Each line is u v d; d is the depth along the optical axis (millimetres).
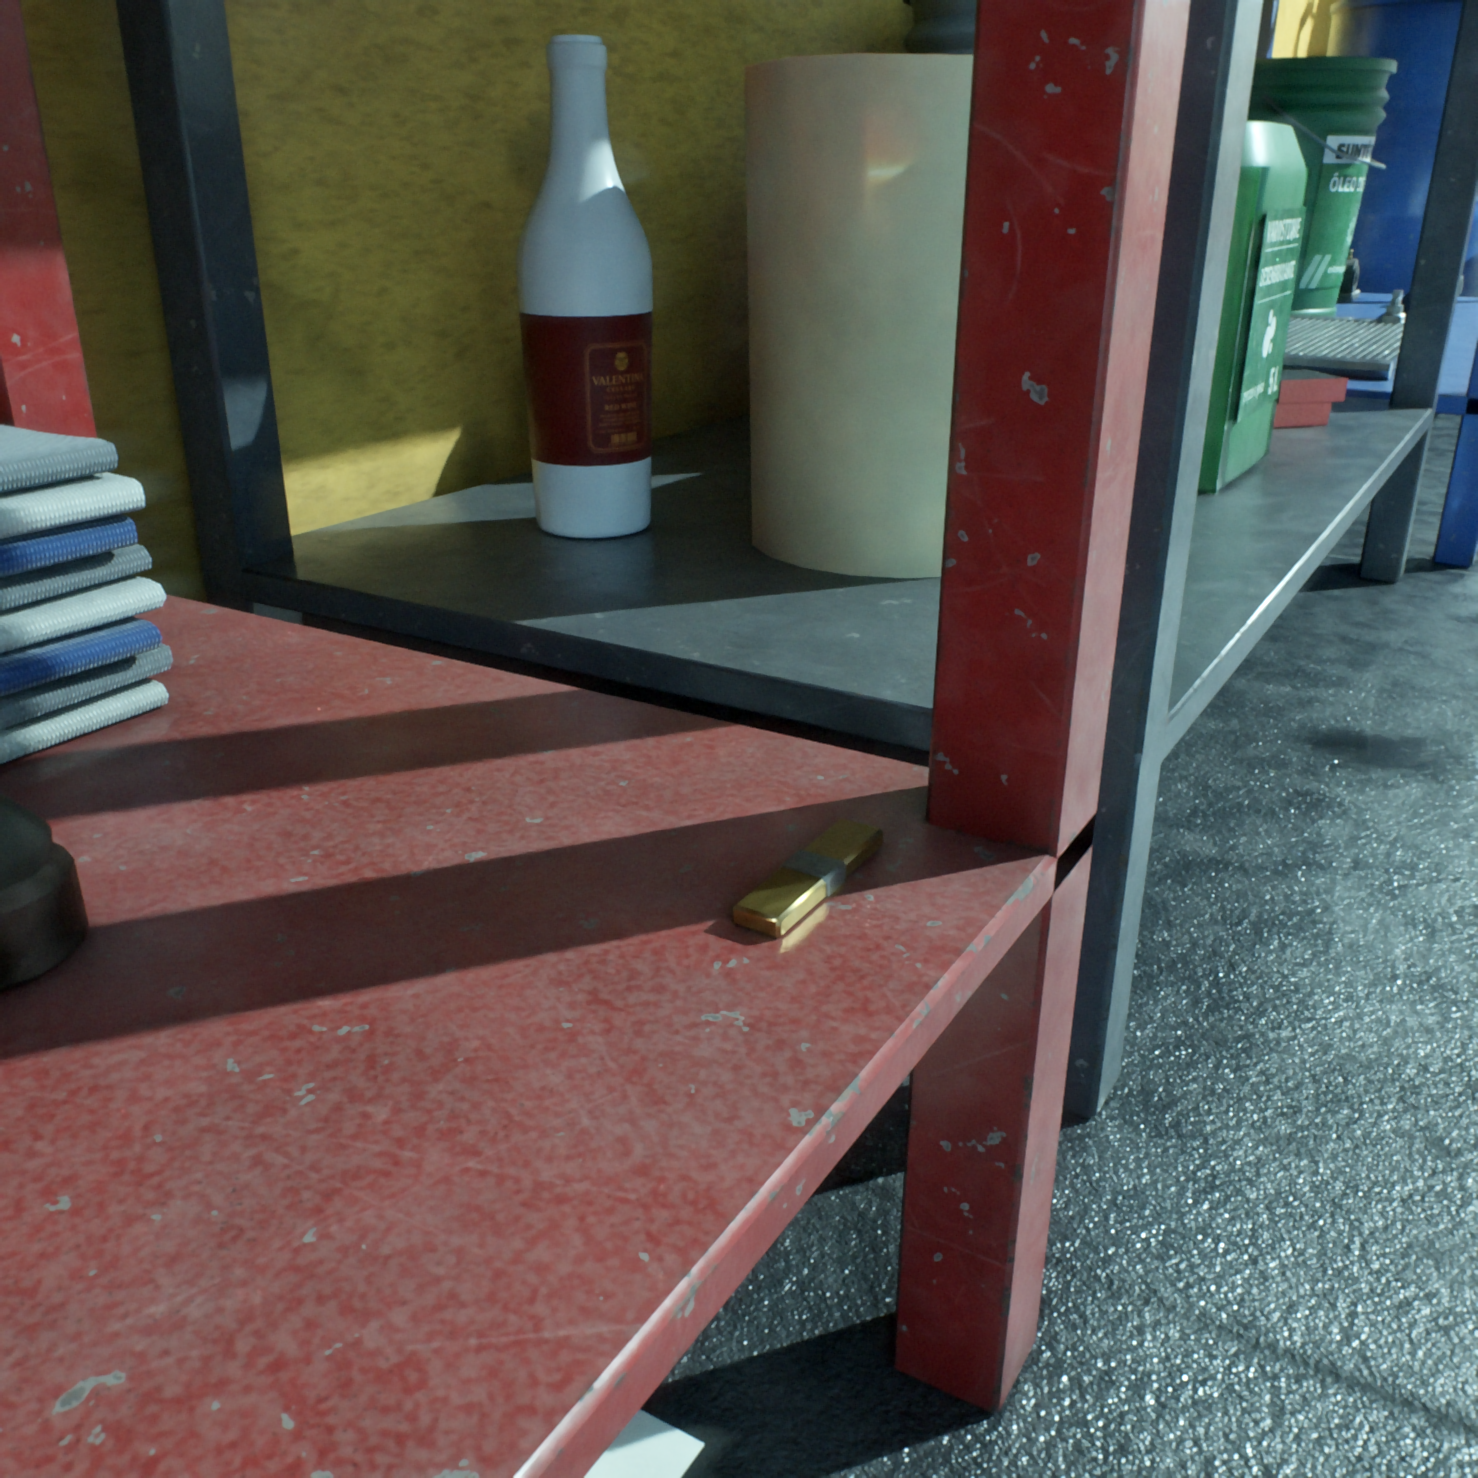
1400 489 1378
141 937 336
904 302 708
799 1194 265
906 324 712
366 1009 307
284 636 557
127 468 785
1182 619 697
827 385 734
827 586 753
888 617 700
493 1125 270
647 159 1142
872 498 753
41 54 696
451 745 450
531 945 333
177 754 443
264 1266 235
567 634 674
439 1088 281
